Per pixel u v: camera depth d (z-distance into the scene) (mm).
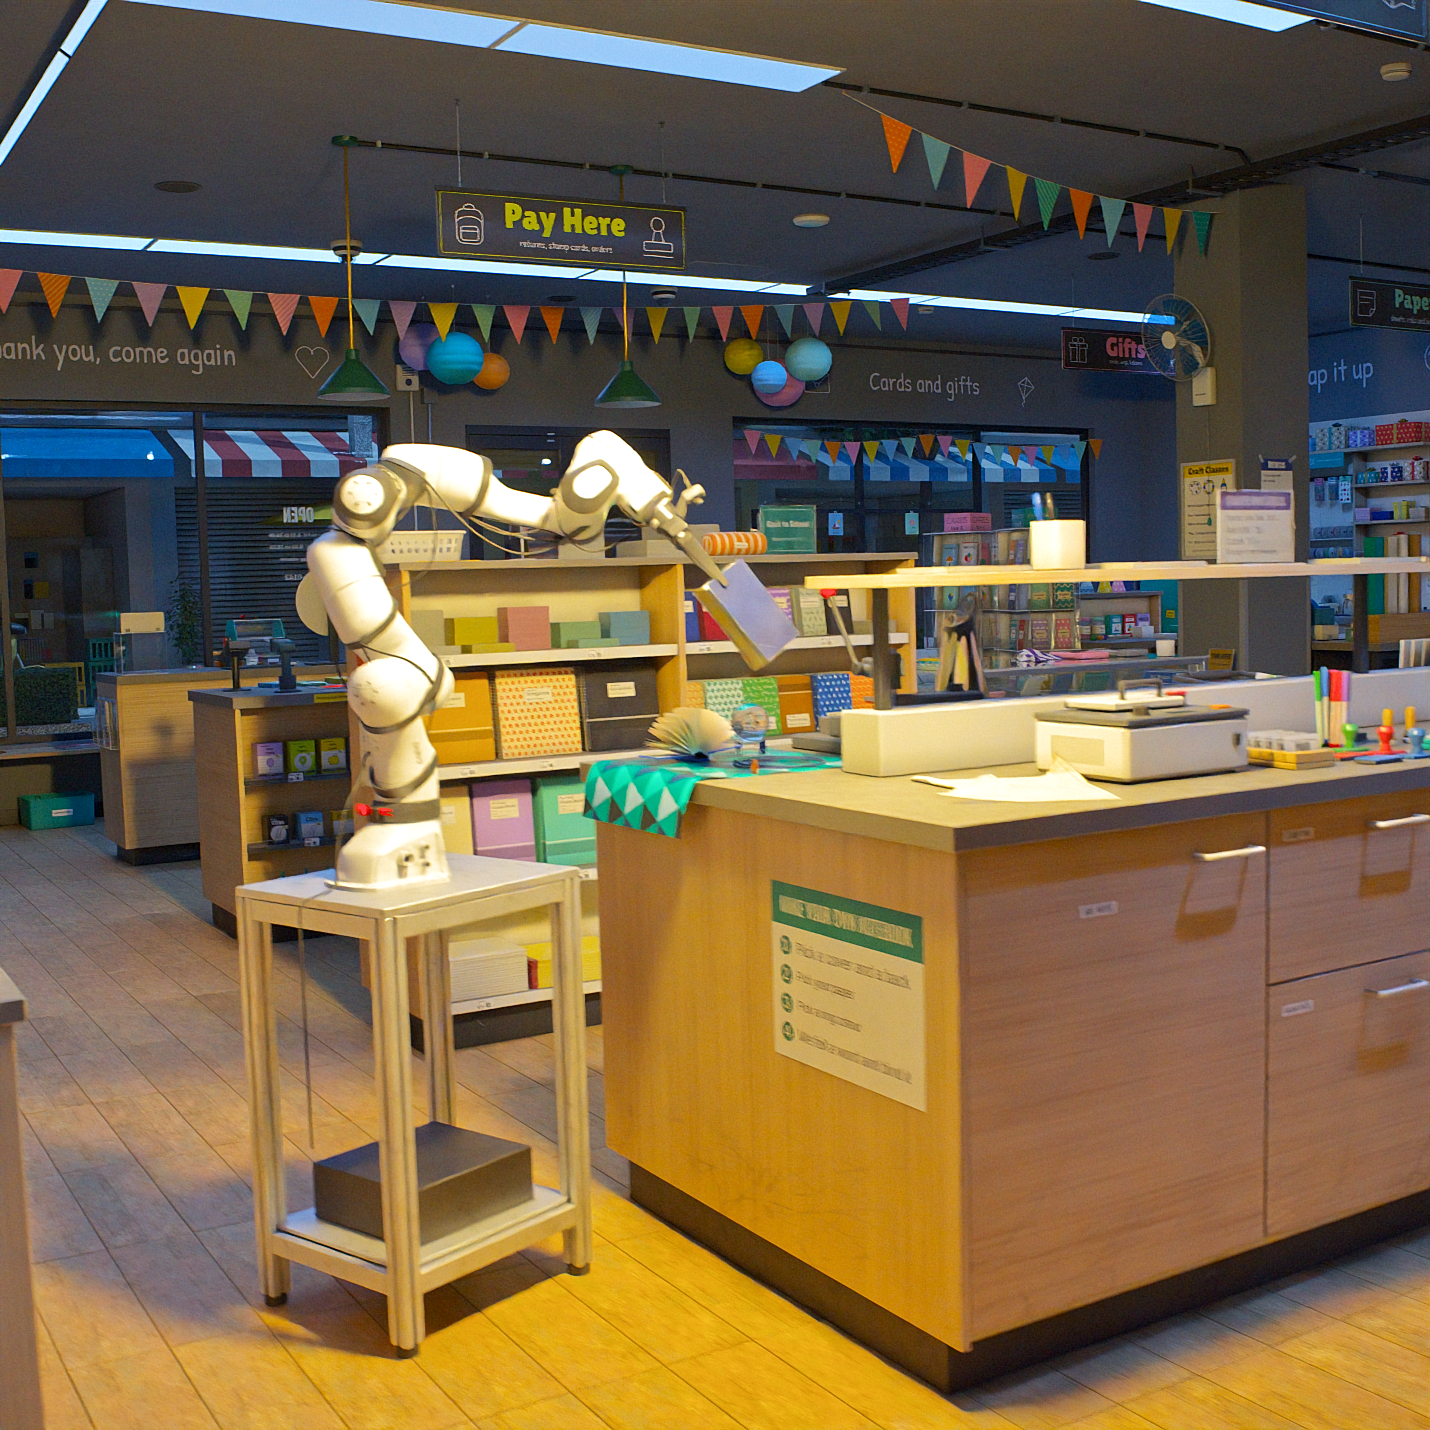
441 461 3052
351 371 6477
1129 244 9046
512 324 8923
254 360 10129
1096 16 5273
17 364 9442
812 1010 2816
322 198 7471
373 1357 2775
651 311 9376
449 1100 3298
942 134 6688
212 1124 4035
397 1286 2756
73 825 9413
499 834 4794
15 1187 1963
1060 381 13372
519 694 4774
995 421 13055
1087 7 5186
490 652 4638
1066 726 2932
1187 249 7783
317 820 6172
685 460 11679
